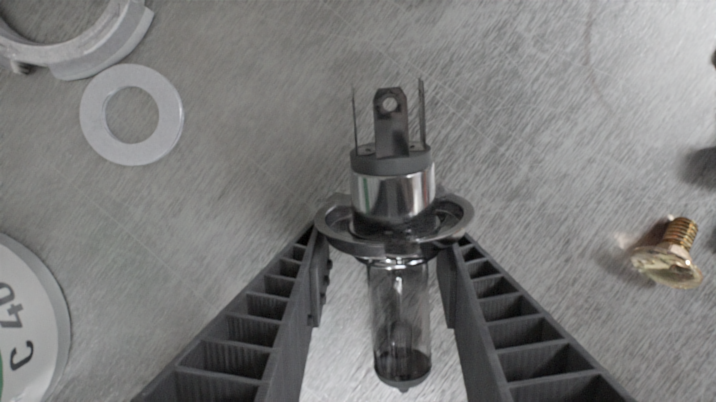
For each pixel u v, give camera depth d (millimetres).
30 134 179
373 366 175
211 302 183
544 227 182
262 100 179
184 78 178
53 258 182
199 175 180
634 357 185
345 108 179
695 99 180
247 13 177
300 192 181
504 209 182
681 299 184
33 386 165
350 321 184
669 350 185
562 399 96
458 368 185
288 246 154
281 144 180
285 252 150
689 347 185
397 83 179
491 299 122
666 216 182
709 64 179
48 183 180
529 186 181
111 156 176
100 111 175
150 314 183
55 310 176
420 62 178
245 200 181
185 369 99
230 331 119
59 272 182
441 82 179
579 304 184
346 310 183
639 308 184
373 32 178
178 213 181
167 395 98
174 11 177
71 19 177
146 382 184
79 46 166
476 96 179
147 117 179
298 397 126
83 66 169
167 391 98
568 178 181
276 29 177
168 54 178
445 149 180
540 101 180
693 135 181
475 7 178
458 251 149
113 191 180
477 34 178
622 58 179
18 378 155
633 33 178
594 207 182
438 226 157
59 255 181
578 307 184
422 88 146
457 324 143
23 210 180
